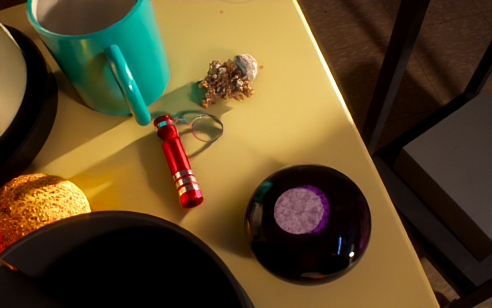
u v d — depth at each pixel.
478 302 0.923
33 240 0.219
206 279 0.302
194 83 0.394
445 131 1.017
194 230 0.334
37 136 0.364
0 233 0.307
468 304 0.967
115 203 0.348
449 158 0.987
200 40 0.416
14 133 0.355
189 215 0.339
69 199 0.322
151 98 0.378
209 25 0.423
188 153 0.363
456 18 1.574
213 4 0.435
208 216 0.338
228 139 0.367
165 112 0.383
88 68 0.325
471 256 0.987
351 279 0.310
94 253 0.270
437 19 1.577
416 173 1.013
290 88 0.385
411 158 0.998
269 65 0.398
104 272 0.304
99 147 0.372
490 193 0.944
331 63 1.521
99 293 0.304
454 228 0.999
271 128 0.369
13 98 0.346
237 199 0.343
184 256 0.287
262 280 0.314
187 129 0.374
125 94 0.305
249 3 0.432
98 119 0.384
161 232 0.237
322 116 0.370
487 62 1.073
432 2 1.614
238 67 0.389
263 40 0.411
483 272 0.969
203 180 0.352
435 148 1.000
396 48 0.722
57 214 0.312
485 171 0.967
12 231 0.305
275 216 0.291
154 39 0.344
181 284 0.303
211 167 0.356
